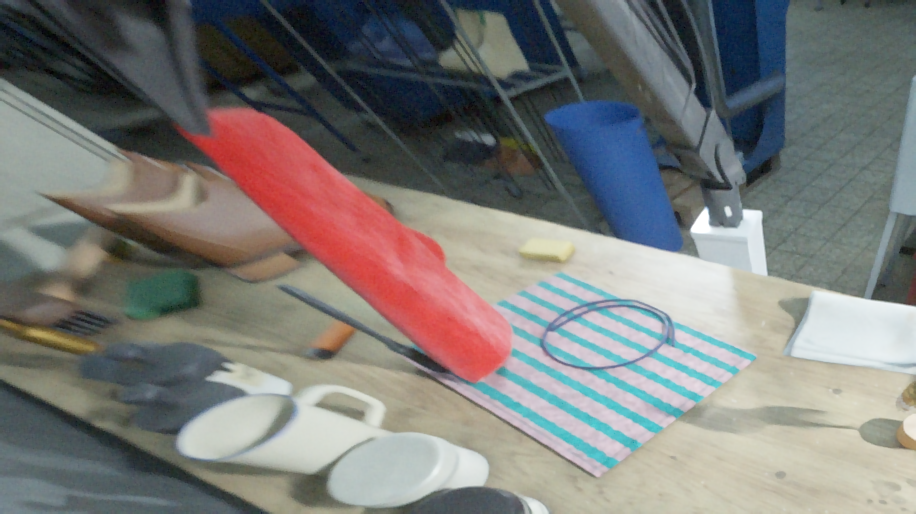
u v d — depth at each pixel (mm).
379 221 278
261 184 220
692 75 349
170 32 170
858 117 2812
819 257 1871
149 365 306
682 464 335
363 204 269
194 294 446
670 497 318
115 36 165
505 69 1310
